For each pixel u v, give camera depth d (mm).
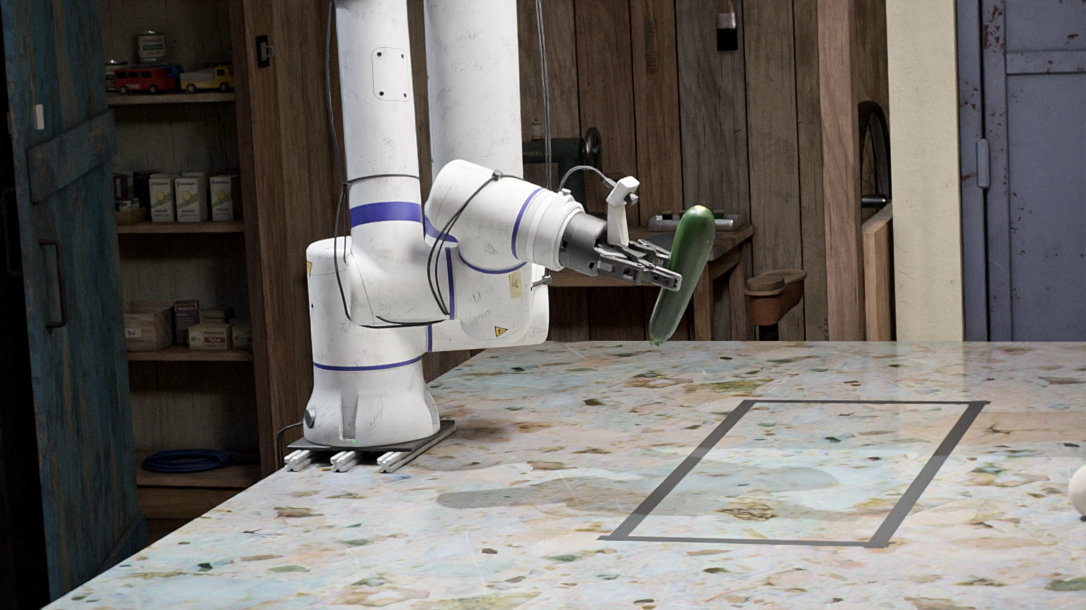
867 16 6712
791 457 3741
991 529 3286
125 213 7047
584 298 7050
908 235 4872
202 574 3266
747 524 3374
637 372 4434
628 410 4125
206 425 7425
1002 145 4844
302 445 3863
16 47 4916
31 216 4975
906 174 4854
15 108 4921
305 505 3603
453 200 3532
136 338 7100
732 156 6873
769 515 3414
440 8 3728
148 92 7061
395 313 3595
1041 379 4199
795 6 6758
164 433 7467
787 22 6773
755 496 3521
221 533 3470
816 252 6850
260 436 6868
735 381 4313
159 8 7254
